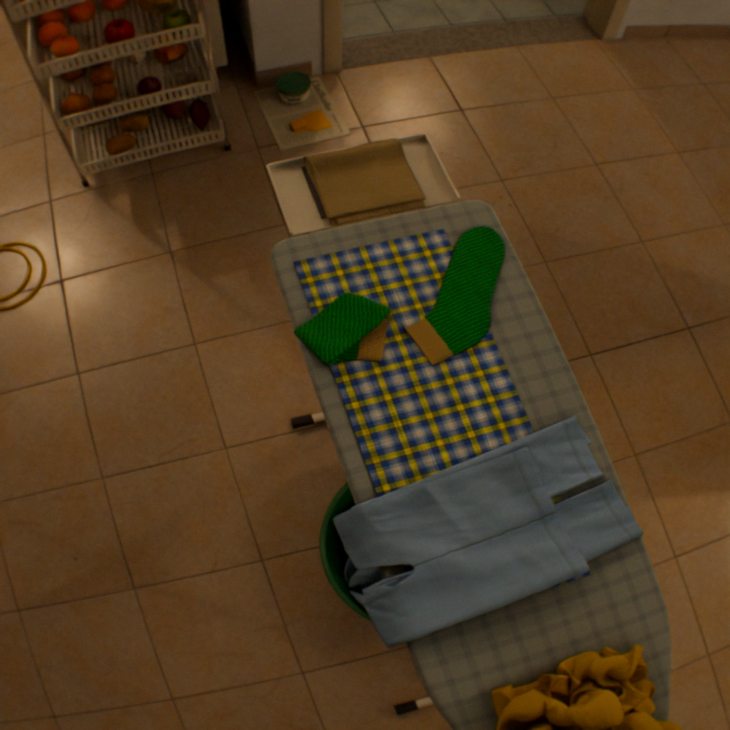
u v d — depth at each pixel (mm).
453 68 2346
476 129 2245
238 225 2091
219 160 2176
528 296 1073
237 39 2382
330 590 1734
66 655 1643
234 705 1618
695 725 1598
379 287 1070
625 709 828
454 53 2376
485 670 880
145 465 1833
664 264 2086
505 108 2284
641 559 936
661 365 1967
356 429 993
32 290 2005
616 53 2420
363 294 1065
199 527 1781
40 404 1883
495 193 2154
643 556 937
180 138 2062
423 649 890
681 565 1764
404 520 940
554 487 964
